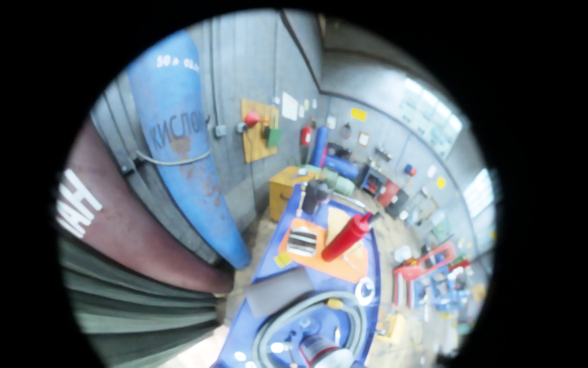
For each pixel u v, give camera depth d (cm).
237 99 25.0
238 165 69.9
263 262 28.8
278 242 33.1
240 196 91.1
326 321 17.7
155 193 22.5
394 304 47.0
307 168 128.4
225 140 45.2
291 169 101.2
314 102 95.9
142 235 11.1
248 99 29.7
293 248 30.7
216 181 33.4
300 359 10.3
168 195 30.9
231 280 83.1
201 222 35.5
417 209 108.5
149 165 13.4
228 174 66.0
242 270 95.3
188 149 15.0
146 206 19.6
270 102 43.9
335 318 17.8
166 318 13.5
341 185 115.8
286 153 128.7
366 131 108.4
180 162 15.3
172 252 24.4
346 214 42.9
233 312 67.9
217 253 90.4
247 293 20.0
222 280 65.0
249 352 11.8
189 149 15.3
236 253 68.3
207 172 26.2
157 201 25.1
